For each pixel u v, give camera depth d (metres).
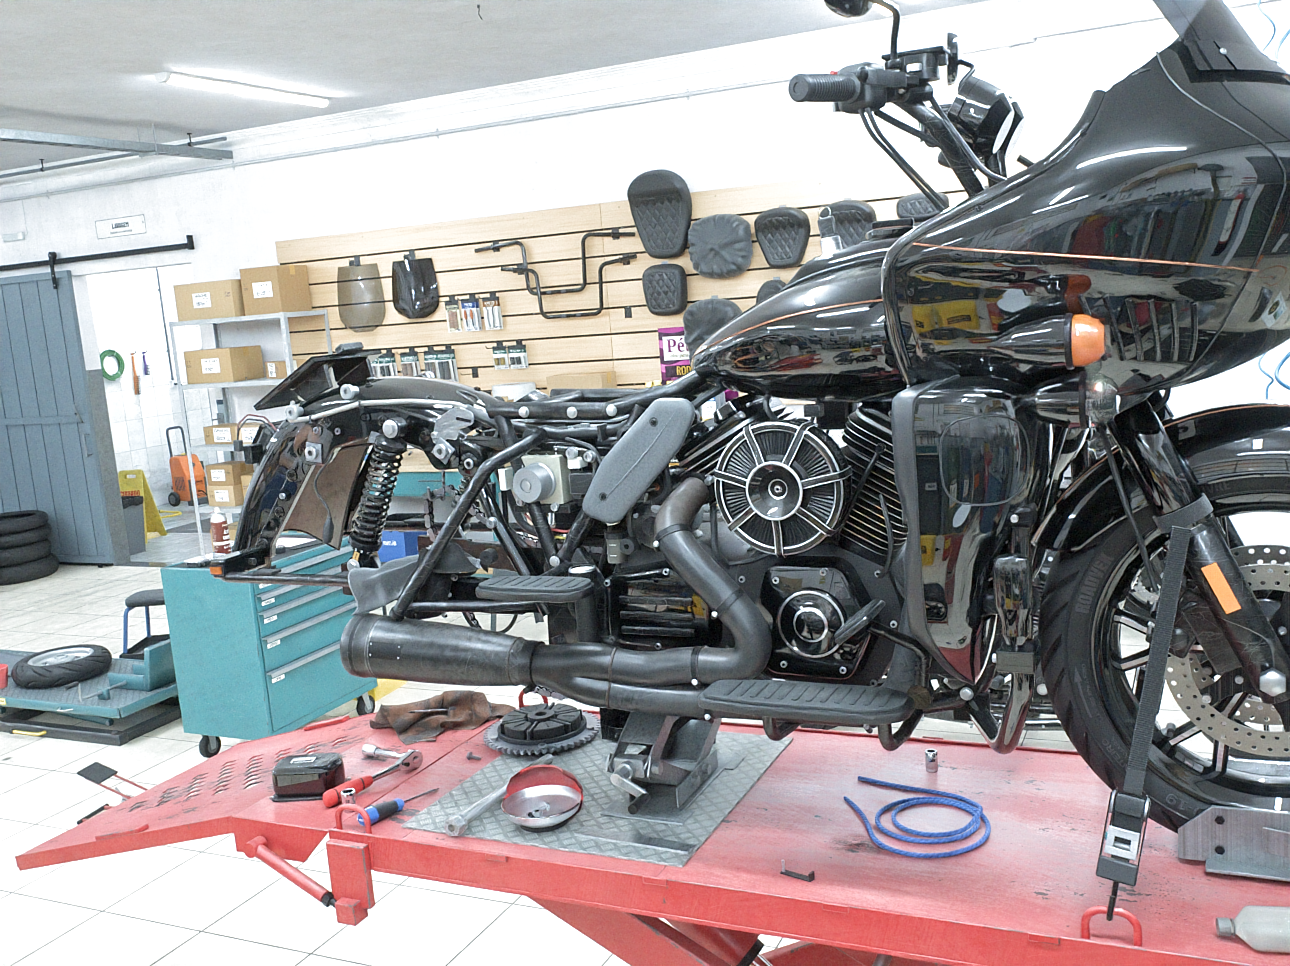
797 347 1.907
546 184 7.172
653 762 2.191
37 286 9.046
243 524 2.590
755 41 6.398
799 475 1.904
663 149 6.826
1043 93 5.833
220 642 4.730
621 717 2.717
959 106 1.826
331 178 7.814
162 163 8.379
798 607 2.034
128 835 2.566
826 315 1.871
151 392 12.249
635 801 2.100
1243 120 1.491
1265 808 1.880
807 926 1.912
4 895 3.879
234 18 5.050
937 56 1.737
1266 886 1.846
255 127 7.875
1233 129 1.482
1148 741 1.738
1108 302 1.526
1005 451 1.574
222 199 8.222
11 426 9.444
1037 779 2.293
